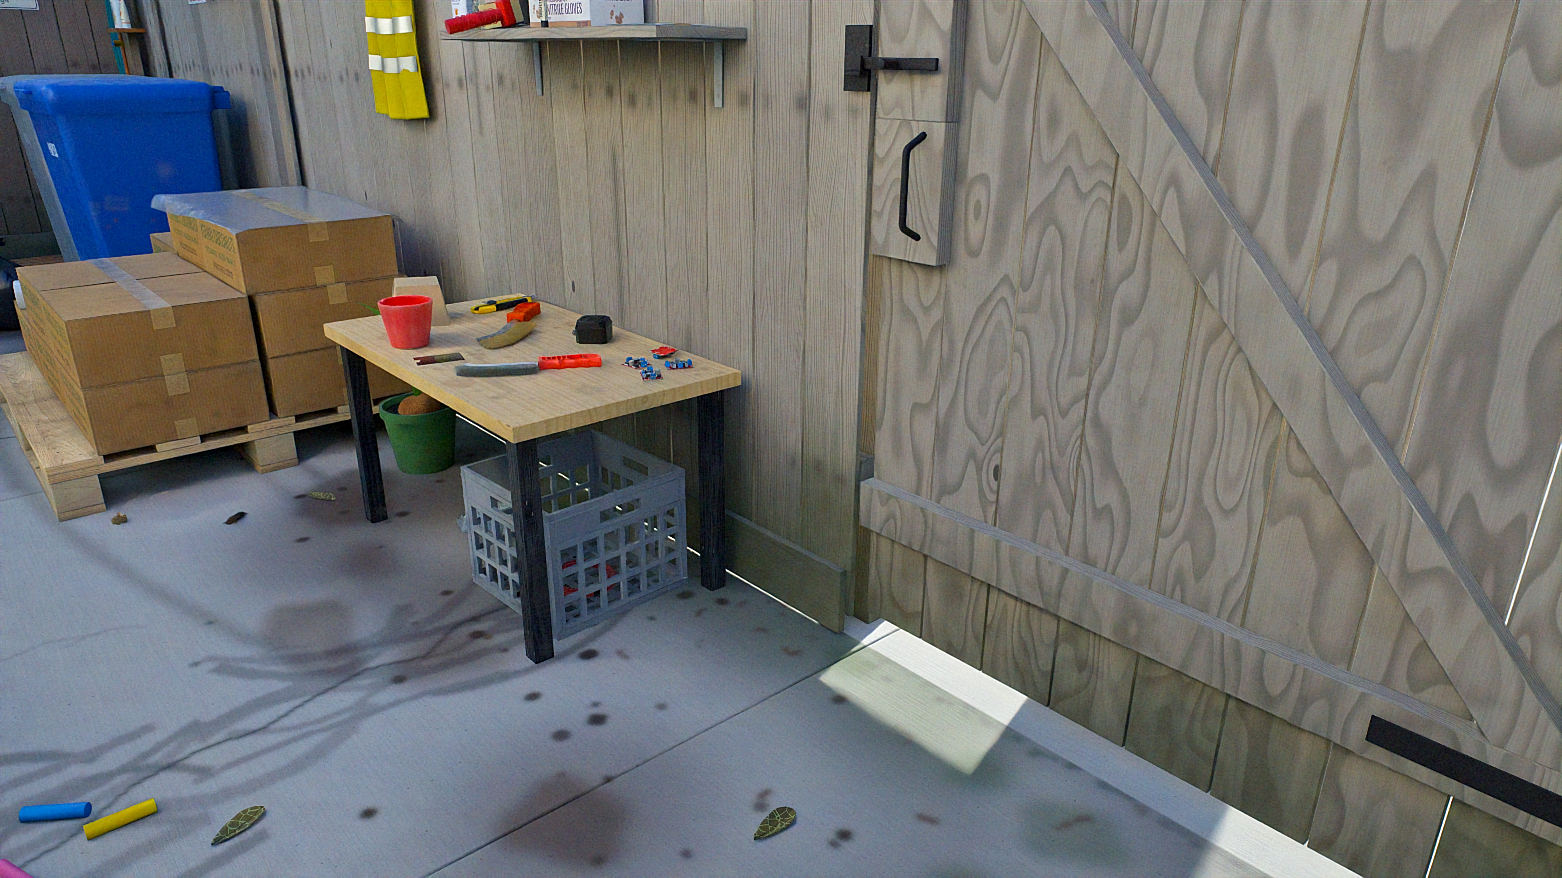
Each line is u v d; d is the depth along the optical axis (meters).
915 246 1.627
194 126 3.909
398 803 1.536
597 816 1.513
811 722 1.730
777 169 1.834
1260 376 1.257
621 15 1.966
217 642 1.949
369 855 1.436
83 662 1.882
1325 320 1.217
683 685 1.828
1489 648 1.135
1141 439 1.441
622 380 1.920
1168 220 1.299
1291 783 1.392
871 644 1.969
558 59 2.294
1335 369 1.211
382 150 3.175
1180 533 1.430
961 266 1.610
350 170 3.423
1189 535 1.420
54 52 5.271
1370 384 1.196
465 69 2.646
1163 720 1.524
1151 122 1.286
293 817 1.506
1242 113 1.233
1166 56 1.287
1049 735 1.702
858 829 1.492
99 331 2.387
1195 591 1.433
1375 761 1.297
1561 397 1.059
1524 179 1.040
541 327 2.286
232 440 2.649
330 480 2.688
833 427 1.884
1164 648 1.453
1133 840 1.475
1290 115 1.193
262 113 3.992
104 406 2.433
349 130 3.345
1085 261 1.442
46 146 3.888
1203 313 1.329
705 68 1.918
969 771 1.615
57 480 2.410
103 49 5.404
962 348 1.648
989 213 1.546
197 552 2.297
